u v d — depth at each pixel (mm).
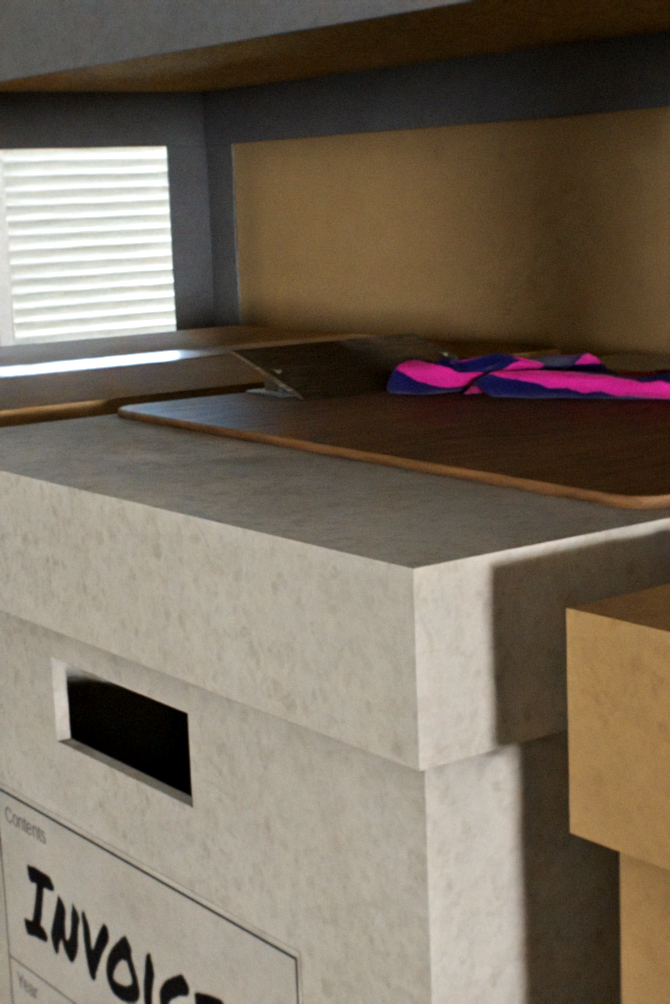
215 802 522
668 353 951
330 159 1176
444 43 918
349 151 1158
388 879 454
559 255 1010
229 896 523
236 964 525
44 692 609
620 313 977
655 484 497
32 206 3249
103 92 1207
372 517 483
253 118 1205
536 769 458
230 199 1245
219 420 679
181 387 836
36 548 581
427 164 1095
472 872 449
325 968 485
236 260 1249
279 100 1177
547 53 965
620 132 958
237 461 595
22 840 641
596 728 369
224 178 1248
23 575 592
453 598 424
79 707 734
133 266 3401
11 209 3228
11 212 3233
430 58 1019
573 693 373
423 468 555
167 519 508
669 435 592
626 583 459
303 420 669
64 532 563
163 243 3421
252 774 503
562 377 692
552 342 1024
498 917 456
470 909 450
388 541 449
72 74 1033
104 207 3342
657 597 377
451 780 441
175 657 515
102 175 3326
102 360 992
